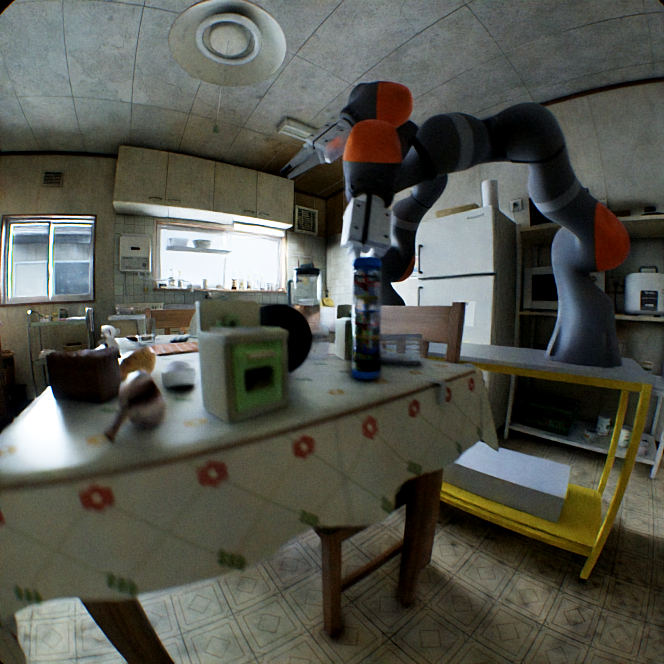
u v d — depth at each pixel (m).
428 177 0.581
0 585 0.091
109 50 0.936
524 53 1.064
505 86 1.387
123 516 0.168
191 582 0.179
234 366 0.271
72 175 1.862
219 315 0.312
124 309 2.003
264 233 3.160
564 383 1.615
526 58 1.097
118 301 2.288
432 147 0.518
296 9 0.952
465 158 0.520
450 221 1.578
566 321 0.698
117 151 2.016
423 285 1.781
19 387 1.646
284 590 0.664
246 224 2.861
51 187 1.759
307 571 0.739
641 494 0.820
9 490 0.119
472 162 0.536
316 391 0.387
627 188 1.163
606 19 0.589
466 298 1.544
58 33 0.647
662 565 0.447
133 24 0.824
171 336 1.193
